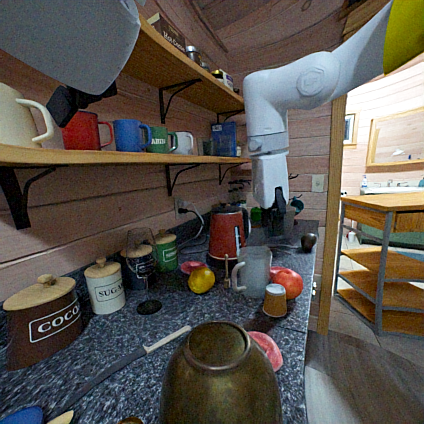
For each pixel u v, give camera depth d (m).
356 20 1.218
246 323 0.533
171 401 0.261
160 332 0.516
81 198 0.656
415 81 3.176
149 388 0.385
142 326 0.539
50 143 0.569
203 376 0.253
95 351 0.468
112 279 0.583
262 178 0.408
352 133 3.553
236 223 0.810
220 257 0.822
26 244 0.537
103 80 0.248
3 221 0.504
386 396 1.315
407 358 1.525
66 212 0.616
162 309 0.603
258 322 0.535
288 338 0.478
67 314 0.482
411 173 3.315
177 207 1.083
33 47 0.204
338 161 1.354
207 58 1.289
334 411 1.209
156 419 0.347
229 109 1.332
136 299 0.655
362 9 1.210
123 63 0.242
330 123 1.342
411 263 1.721
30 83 0.544
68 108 0.273
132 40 0.226
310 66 0.313
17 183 0.512
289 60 1.367
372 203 1.549
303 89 0.325
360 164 3.542
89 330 0.530
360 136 3.462
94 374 0.421
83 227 0.664
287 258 0.890
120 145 0.614
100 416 0.365
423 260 2.804
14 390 0.438
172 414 0.256
